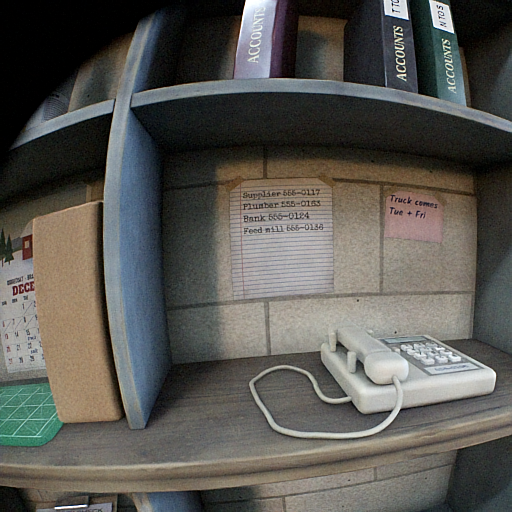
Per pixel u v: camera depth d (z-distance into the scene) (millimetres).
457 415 406
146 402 384
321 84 303
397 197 606
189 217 519
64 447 301
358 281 635
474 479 750
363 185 584
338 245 605
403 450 373
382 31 308
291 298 610
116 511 548
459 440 393
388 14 297
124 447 321
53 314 314
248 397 456
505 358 605
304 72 485
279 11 258
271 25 261
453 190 632
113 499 579
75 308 322
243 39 266
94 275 320
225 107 319
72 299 318
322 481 739
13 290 434
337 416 409
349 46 426
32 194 396
